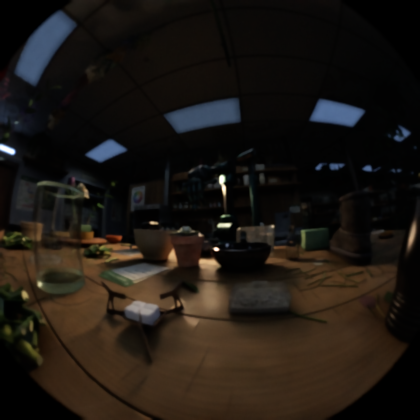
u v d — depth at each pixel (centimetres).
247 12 33.5
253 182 91.7
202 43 75.2
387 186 287.7
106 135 203.1
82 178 277.5
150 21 39.8
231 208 92.5
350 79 61.5
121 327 9.1
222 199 245.7
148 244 40.4
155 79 116.6
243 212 232.8
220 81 128.1
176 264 39.1
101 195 620.4
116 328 8.6
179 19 43.8
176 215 264.3
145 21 38.2
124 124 187.6
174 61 95.6
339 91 91.1
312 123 178.3
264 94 142.2
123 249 62.5
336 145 220.9
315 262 27.3
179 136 244.8
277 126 207.1
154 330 9.9
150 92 136.0
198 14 39.7
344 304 8.3
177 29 55.5
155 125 205.8
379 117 82.2
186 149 293.5
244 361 5.9
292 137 232.1
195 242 36.4
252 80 122.1
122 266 32.5
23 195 112.1
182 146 280.5
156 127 211.4
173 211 247.8
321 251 36.6
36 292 6.8
